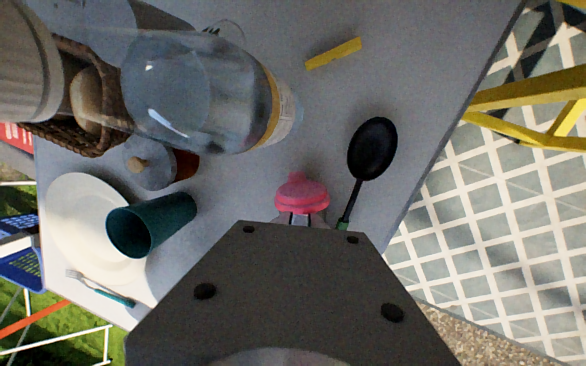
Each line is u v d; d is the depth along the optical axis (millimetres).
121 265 476
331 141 318
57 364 2027
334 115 308
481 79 260
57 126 372
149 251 303
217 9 303
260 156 348
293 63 301
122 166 414
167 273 465
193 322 55
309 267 85
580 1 624
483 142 876
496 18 244
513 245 955
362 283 78
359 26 273
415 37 264
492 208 933
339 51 273
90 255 491
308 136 324
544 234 918
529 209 905
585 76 304
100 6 184
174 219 341
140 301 510
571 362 1040
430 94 277
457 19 251
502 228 946
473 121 749
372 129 295
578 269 926
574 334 1001
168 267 460
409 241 1050
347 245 109
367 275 83
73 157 434
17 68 55
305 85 305
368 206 333
